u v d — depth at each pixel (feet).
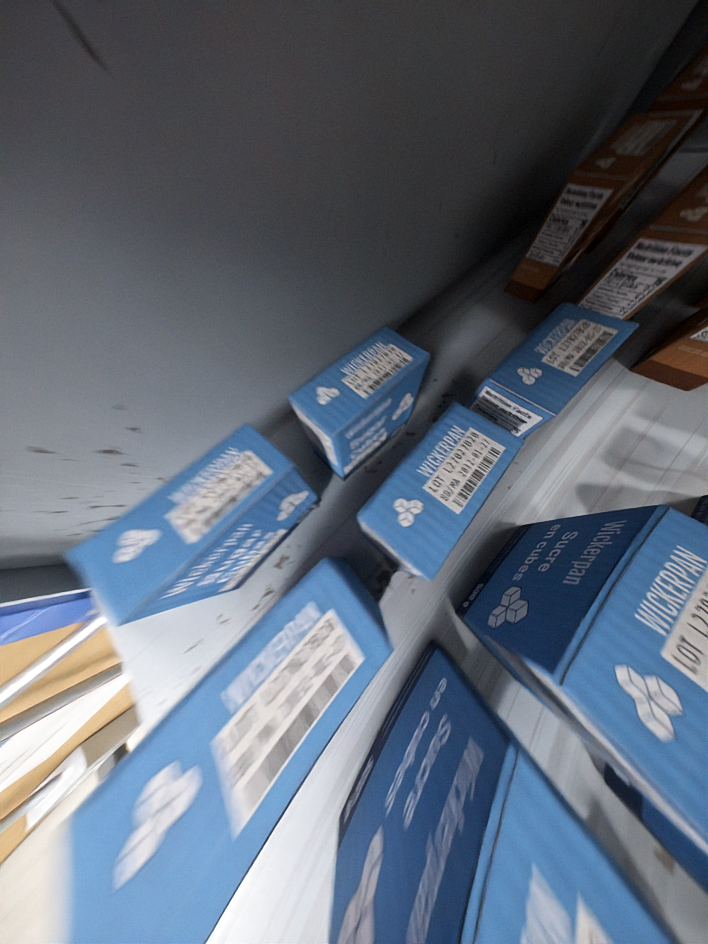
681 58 1.512
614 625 0.359
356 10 0.480
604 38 1.045
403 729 0.494
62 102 0.343
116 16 0.344
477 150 0.863
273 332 0.686
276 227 0.541
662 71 1.545
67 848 0.303
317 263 0.656
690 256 0.759
